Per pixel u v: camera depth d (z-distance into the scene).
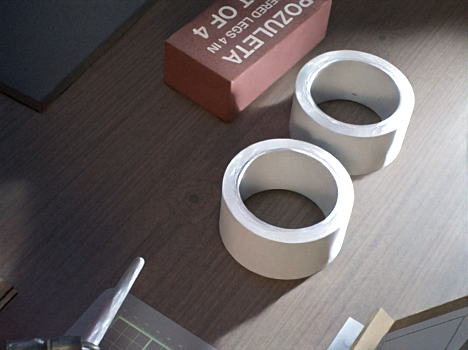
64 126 0.776
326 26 0.856
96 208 0.723
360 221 0.734
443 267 0.711
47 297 0.669
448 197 0.756
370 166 0.759
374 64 0.781
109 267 0.689
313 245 0.664
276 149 0.711
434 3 0.915
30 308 0.662
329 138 0.736
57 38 0.825
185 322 0.664
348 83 0.803
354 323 0.670
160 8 0.880
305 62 0.847
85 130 0.775
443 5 0.914
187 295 0.679
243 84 0.774
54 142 0.764
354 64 0.785
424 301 0.690
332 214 0.675
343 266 0.705
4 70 0.795
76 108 0.790
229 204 0.674
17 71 0.795
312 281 0.694
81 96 0.799
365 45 0.868
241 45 0.782
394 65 0.853
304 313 0.676
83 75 0.816
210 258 0.701
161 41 0.851
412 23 0.893
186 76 0.789
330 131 0.730
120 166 0.752
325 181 0.714
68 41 0.824
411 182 0.764
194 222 0.722
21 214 0.715
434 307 0.621
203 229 0.718
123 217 0.720
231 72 0.760
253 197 0.742
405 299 0.690
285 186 0.746
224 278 0.691
